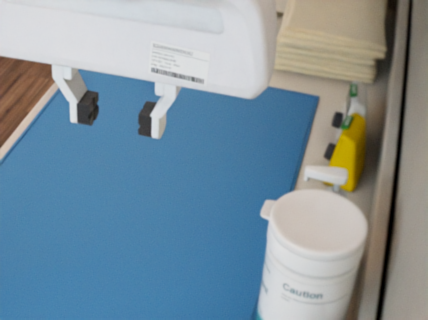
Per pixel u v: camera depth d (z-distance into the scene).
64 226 1.132
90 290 1.028
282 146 1.284
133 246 1.096
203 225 1.129
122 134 1.318
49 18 0.491
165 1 0.460
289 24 1.475
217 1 0.439
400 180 1.020
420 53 1.054
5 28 0.507
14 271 1.058
